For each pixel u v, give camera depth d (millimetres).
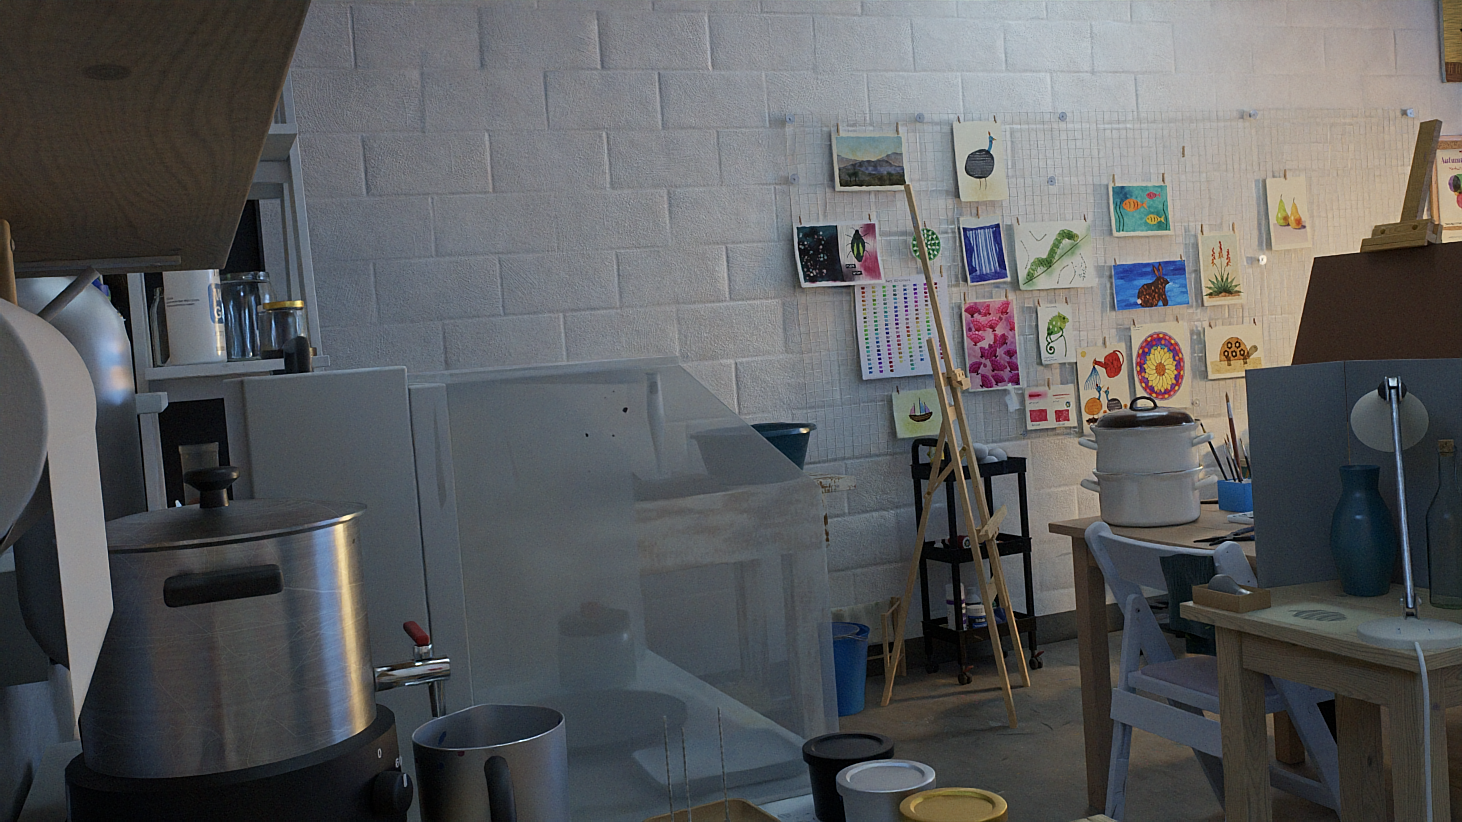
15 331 398
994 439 5120
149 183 542
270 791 691
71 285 836
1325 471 2465
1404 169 5894
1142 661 4860
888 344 4906
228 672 691
